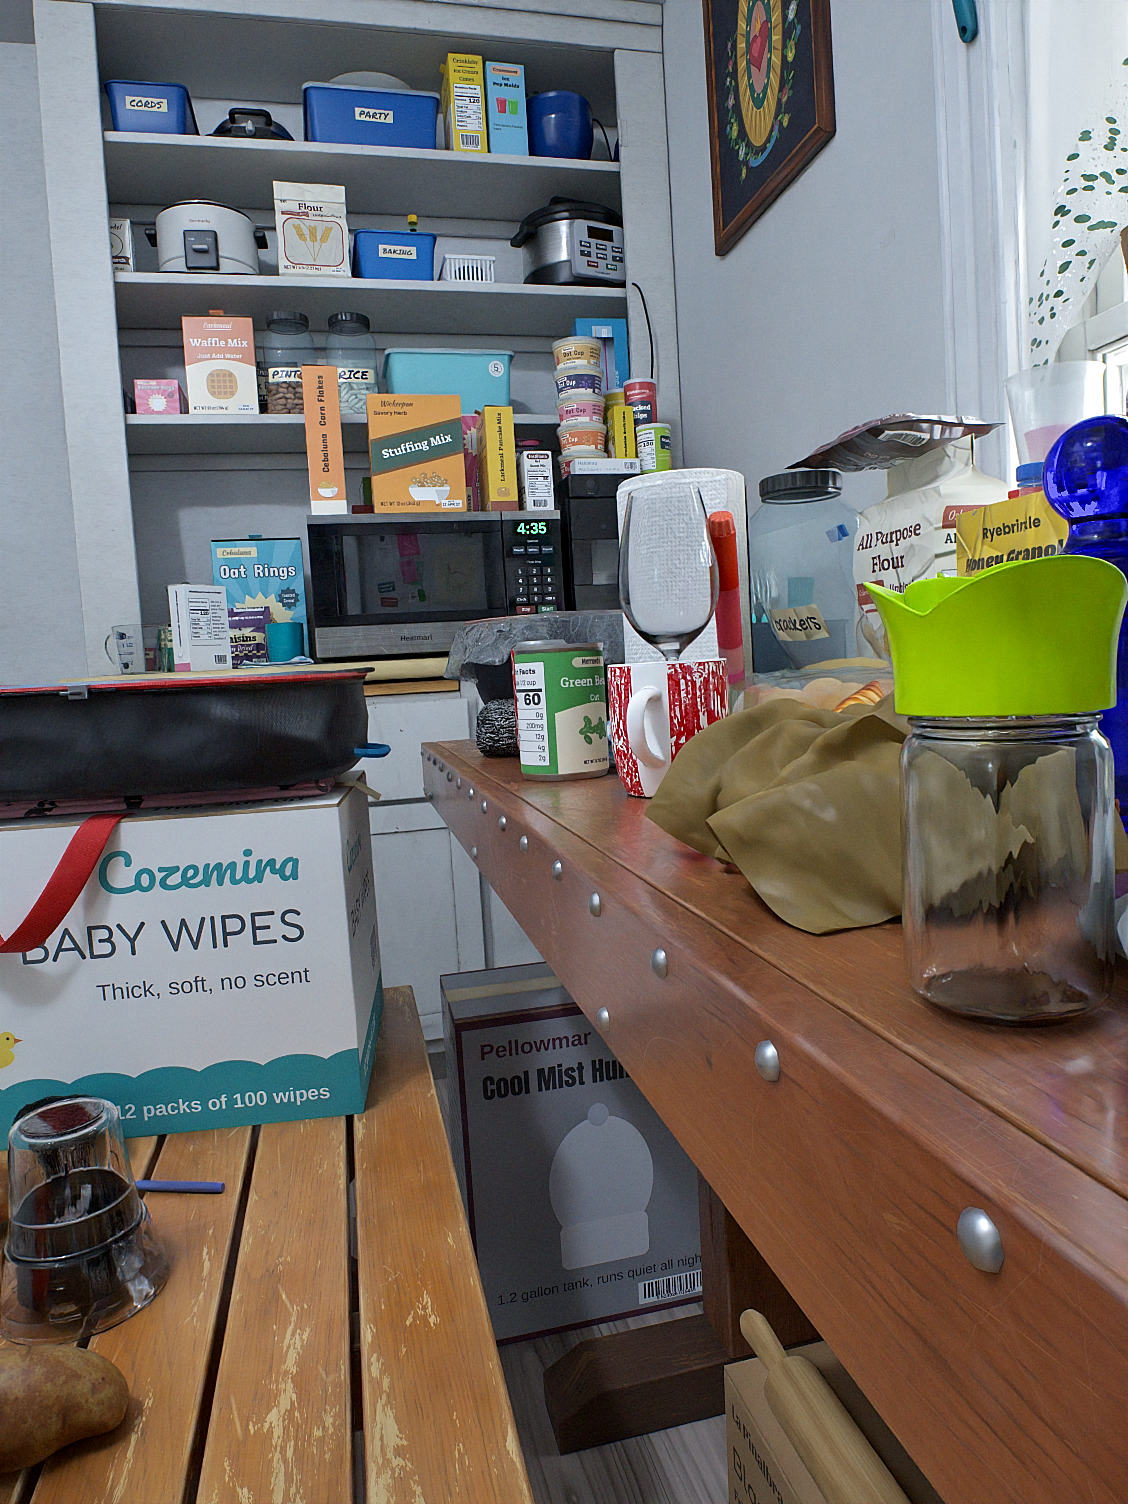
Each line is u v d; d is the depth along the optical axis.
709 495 0.910
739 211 1.871
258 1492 0.471
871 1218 0.198
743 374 1.949
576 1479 1.015
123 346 2.275
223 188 2.206
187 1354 0.575
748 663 0.965
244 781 0.845
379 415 1.891
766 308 1.825
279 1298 0.625
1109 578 0.204
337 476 1.890
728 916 0.339
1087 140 1.038
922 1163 0.178
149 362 2.304
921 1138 0.179
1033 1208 0.152
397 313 2.286
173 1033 0.862
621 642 1.093
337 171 2.166
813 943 0.301
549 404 2.547
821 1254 0.223
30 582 2.275
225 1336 0.591
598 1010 0.421
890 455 0.992
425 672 1.895
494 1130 1.206
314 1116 0.886
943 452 0.949
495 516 1.949
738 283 1.936
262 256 2.348
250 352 2.089
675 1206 1.275
